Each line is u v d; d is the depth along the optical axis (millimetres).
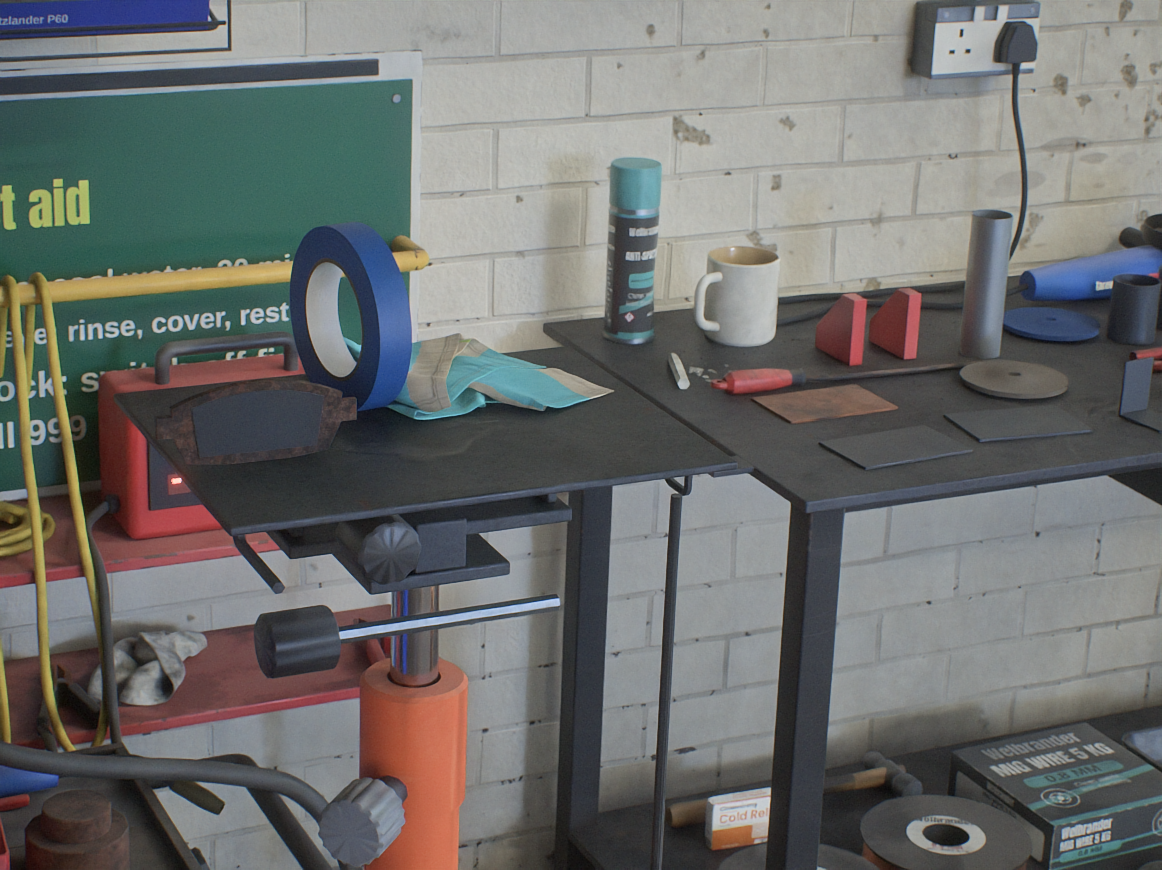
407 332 1589
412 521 1624
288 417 1547
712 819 2937
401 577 1530
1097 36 3053
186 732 2821
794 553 2398
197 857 2360
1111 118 3102
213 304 2657
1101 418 2565
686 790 3156
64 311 2588
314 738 2896
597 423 1643
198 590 2770
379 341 1580
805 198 2947
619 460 1578
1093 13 3039
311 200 2667
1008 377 2643
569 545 2889
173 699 2621
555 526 2944
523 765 3035
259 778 2340
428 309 2780
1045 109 3055
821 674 2429
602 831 2985
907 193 3007
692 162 2865
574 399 1680
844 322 2697
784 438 2470
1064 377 2660
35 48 2498
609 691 3055
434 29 2675
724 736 3154
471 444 1596
